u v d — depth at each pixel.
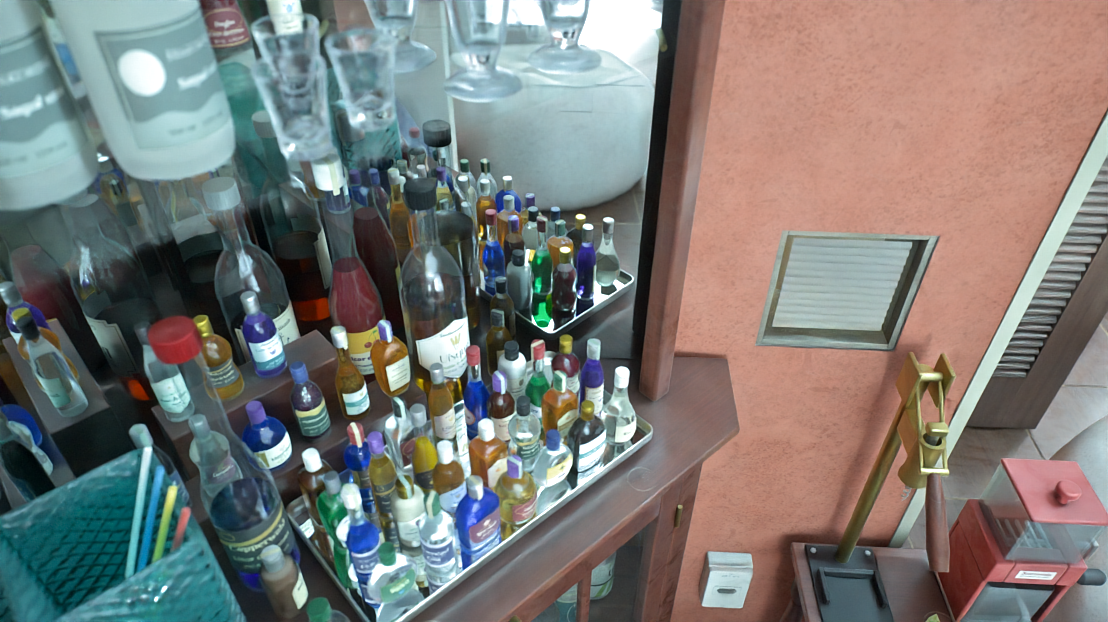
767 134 0.823
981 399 2.015
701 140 0.737
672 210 0.780
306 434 0.812
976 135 0.811
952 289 0.942
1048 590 1.109
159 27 0.449
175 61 0.465
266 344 0.785
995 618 1.153
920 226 0.887
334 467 0.839
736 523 1.274
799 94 0.793
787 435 1.128
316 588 0.756
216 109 0.503
